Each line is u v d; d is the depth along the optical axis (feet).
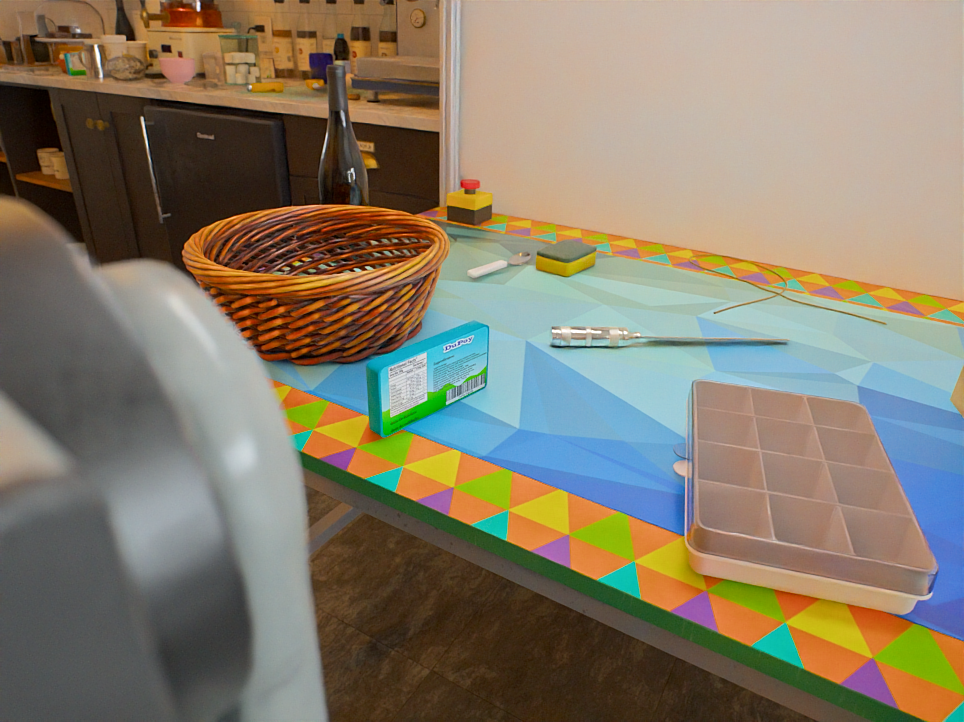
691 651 1.586
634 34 3.755
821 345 2.859
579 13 3.867
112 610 0.232
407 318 2.612
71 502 0.209
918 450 2.153
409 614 4.665
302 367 2.530
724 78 3.602
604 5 3.779
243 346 0.416
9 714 0.213
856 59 3.262
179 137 6.850
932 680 1.380
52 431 0.285
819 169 3.530
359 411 2.261
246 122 6.287
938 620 1.521
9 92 8.927
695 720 4.005
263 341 2.497
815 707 1.461
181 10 7.886
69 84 7.560
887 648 1.451
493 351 2.705
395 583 4.918
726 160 3.755
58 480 0.209
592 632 4.575
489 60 4.265
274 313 2.348
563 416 2.274
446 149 4.593
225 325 0.418
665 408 2.343
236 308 2.422
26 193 9.444
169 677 0.324
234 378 0.402
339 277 2.296
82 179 8.304
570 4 3.874
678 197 3.973
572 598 1.727
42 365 0.293
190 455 0.321
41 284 0.314
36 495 0.202
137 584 0.300
